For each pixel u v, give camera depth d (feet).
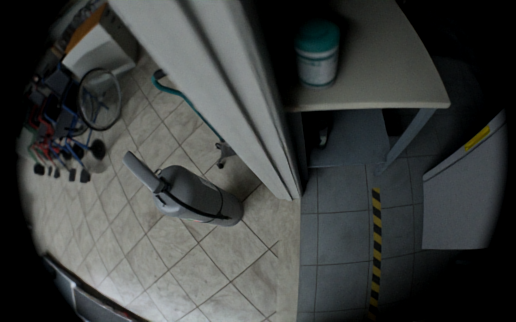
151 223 4.596
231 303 3.610
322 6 2.225
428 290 2.758
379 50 1.823
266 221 4.116
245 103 1.232
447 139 3.766
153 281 4.050
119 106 6.202
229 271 3.880
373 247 3.472
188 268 4.045
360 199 3.868
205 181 3.011
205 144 5.025
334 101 1.723
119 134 5.902
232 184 4.535
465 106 3.864
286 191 3.288
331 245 3.685
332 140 3.497
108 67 6.379
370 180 3.948
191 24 0.682
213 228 4.277
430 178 3.343
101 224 4.907
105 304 3.761
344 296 3.241
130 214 4.807
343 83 1.767
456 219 2.170
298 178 3.036
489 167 1.527
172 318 3.628
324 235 3.785
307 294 3.419
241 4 0.672
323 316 3.166
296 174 2.740
